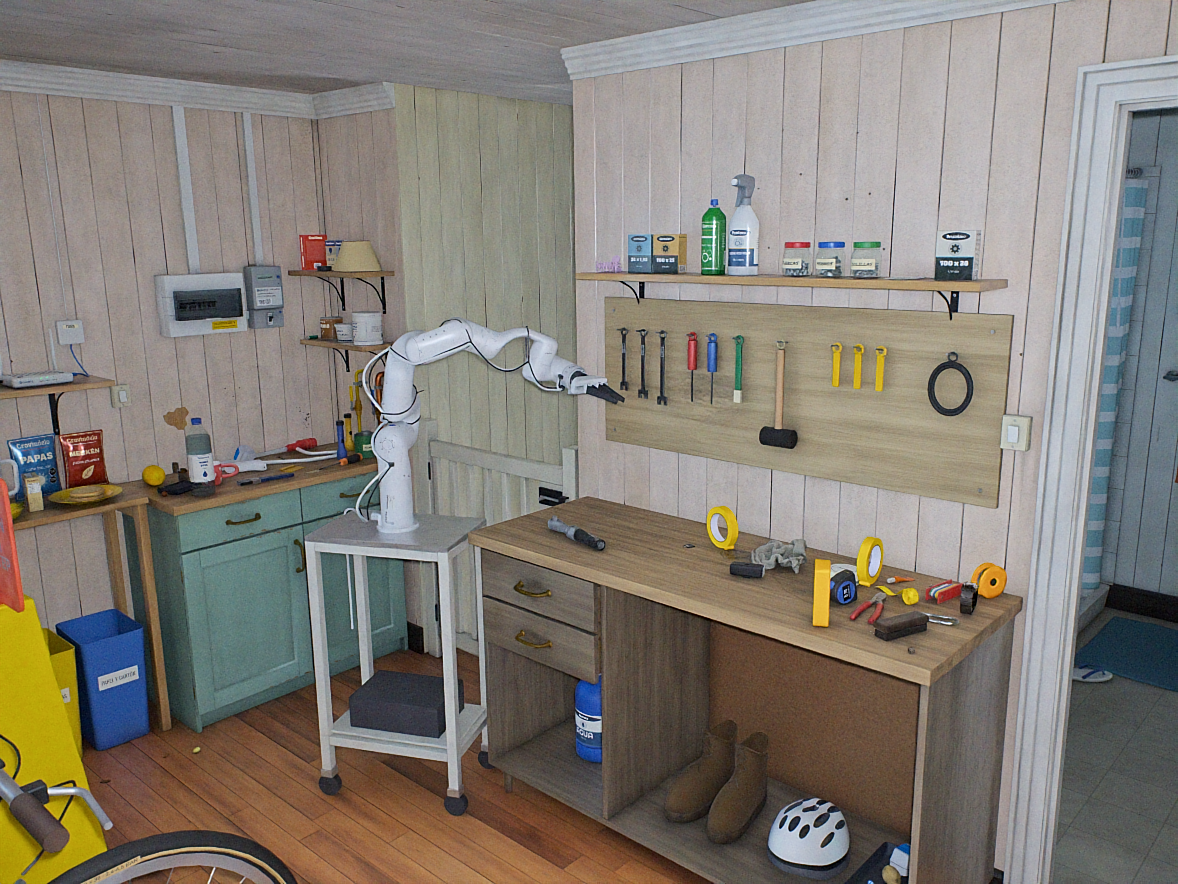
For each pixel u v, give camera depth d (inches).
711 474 113.27
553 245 168.50
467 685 147.77
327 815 115.33
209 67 126.15
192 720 135.20
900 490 96.80
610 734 104.07
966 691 83.86
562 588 103.19
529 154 161.43
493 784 121.26
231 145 144.51
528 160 161.45
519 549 105.92
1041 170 83.80
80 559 136.60
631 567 99.23
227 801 118.52
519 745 121.38
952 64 87.32
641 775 109.45
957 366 89.66
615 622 102.03
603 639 101.42
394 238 146.14
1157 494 167.47
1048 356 85.96
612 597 101.06
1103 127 79.61
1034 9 82.13
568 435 178.08
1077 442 85.11
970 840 90.16
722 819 100.67
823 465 102.20
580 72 115.65
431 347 106.76
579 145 118.41
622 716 105.23
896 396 95.40
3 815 72.47
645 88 110.35
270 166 149.49
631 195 114.29
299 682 147.27
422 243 147.65
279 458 153.25
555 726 125.91
